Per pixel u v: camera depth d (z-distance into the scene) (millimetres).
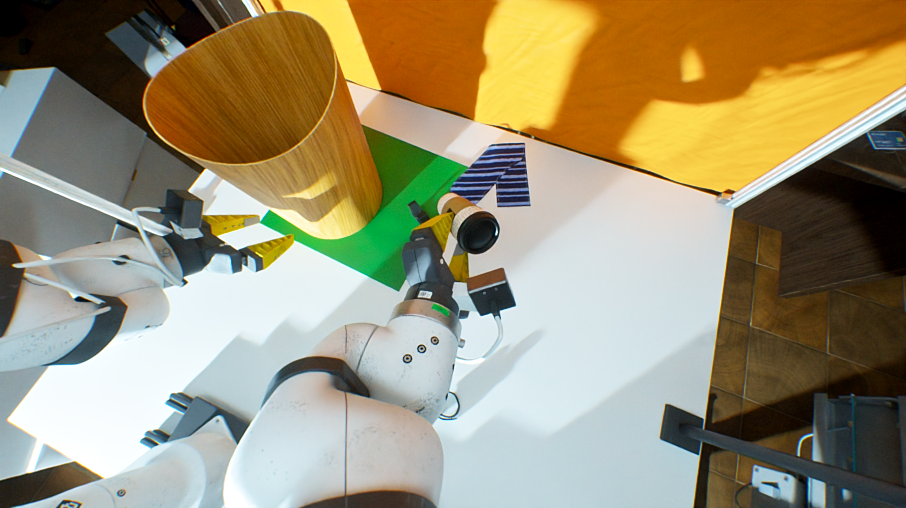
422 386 251
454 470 524
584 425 542
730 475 1213
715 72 482
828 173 1190
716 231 658
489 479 518
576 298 616
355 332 270
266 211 696
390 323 301
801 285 1343
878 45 386
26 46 2070
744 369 1339
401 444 179
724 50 452
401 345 270
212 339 604
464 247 420
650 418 544
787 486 742
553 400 556
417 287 333
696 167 647
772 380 1323
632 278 628
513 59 590
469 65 636
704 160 625
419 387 250
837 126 486
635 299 613
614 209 680
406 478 164
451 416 537
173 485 416
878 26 371
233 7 1156
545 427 542
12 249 288
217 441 495
